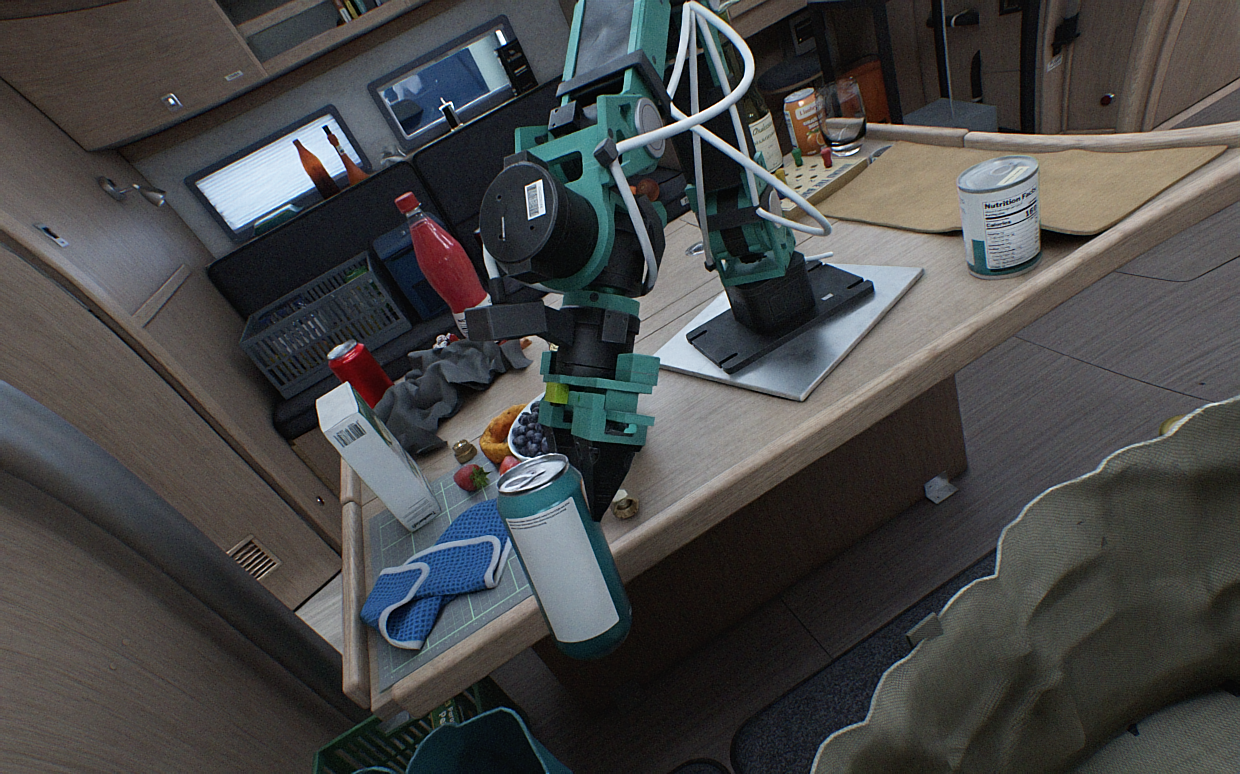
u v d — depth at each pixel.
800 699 0.731
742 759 0.712
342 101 2.510
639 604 1.245
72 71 2.043
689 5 0.541
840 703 0.703
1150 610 0.513
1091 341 1.580
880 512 1.391
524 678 1.486
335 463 2.265
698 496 0.624
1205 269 1.626
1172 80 2.114
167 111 2.126
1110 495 0.440
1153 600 0.506
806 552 1.359
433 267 1.027
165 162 2.398
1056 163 0.847
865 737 0.379
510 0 2.569
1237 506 0.475
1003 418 1.507
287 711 1.354
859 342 0.739
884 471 1.340
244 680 1.284
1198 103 2.191
